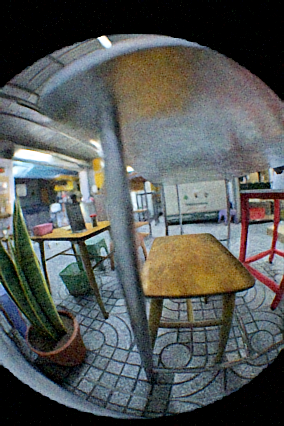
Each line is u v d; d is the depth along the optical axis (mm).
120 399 149
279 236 899
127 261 120
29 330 282
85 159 5062
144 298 138
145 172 455
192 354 310
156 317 260
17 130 1640
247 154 241
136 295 129
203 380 176
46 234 730
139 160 307
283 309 261
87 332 488
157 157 297
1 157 1710
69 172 5257
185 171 498
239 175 610
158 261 341
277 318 246
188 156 299
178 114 120
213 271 239
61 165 3726
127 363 319
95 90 69
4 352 66
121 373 271
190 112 113
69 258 1597
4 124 1175
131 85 70
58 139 2847
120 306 683
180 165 393
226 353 251
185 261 312
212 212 2332
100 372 270
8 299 332
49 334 272
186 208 2477
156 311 257
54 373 213
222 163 363
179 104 99
